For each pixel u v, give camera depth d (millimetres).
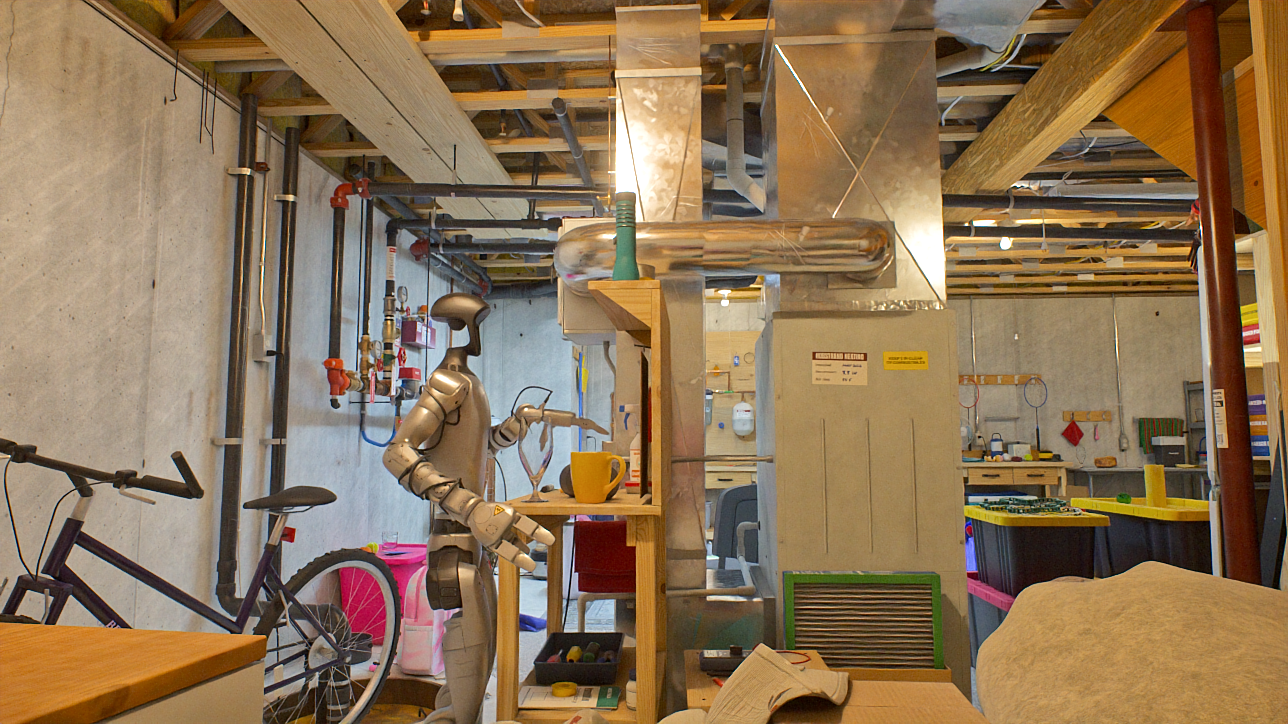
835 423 2221
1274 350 2397
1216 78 2084
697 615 2286
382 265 4656
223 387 3082
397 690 3343
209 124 3009
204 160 2977
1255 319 2542
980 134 3610
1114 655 992
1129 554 3260
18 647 723
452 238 6099
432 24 3298
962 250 5989
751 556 3155
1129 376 7406
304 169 3737
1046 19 2644
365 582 3922
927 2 2183
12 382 2133
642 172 2430
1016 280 6908
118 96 2535
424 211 4788
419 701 3310
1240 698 847
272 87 3377
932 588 2065
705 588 2295
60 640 748
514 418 2045
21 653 702
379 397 4593
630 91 2459
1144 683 918
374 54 2781
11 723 524
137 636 762
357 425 4292
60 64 2305
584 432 7283
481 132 4507
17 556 2143
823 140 2313
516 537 1560
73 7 2355
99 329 2445
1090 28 2599
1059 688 997
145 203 2655
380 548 4388
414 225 4171
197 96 2938
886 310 2246
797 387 2238
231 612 2942
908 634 2065
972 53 2705
